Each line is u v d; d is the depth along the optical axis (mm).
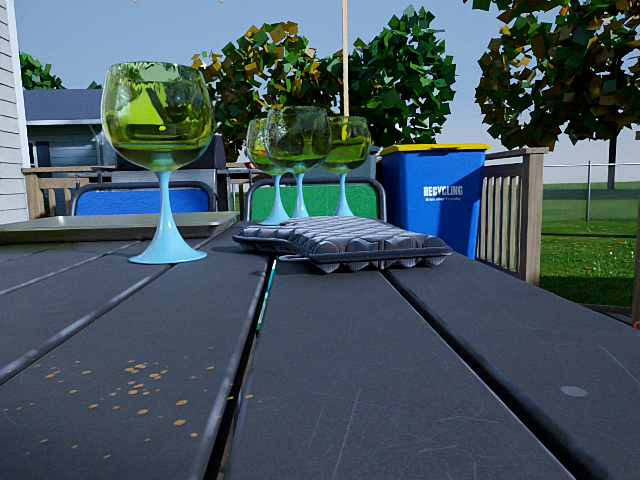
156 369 191
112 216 870
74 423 149
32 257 517
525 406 157
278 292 321
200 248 556
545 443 144
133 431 143
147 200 1463
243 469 123
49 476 122
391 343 214
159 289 340
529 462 122
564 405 152
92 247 591
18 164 3615
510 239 3140
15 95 3593
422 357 197
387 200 3538
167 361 200
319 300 296
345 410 153
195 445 135
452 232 3124
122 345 221
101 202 1457
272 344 217
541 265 4992
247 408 156
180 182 1472
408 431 139
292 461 126
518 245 3022
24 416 154
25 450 134
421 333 227
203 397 165
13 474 123
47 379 184
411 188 3060
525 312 258
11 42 3549
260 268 413
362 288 326
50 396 169
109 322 260
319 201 1488
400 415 149
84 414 155
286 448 132
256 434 140
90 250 563
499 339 216
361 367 188
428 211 3092
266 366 191
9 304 307
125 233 646
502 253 3278
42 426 148
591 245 6314
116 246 595
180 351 211
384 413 150
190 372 187
